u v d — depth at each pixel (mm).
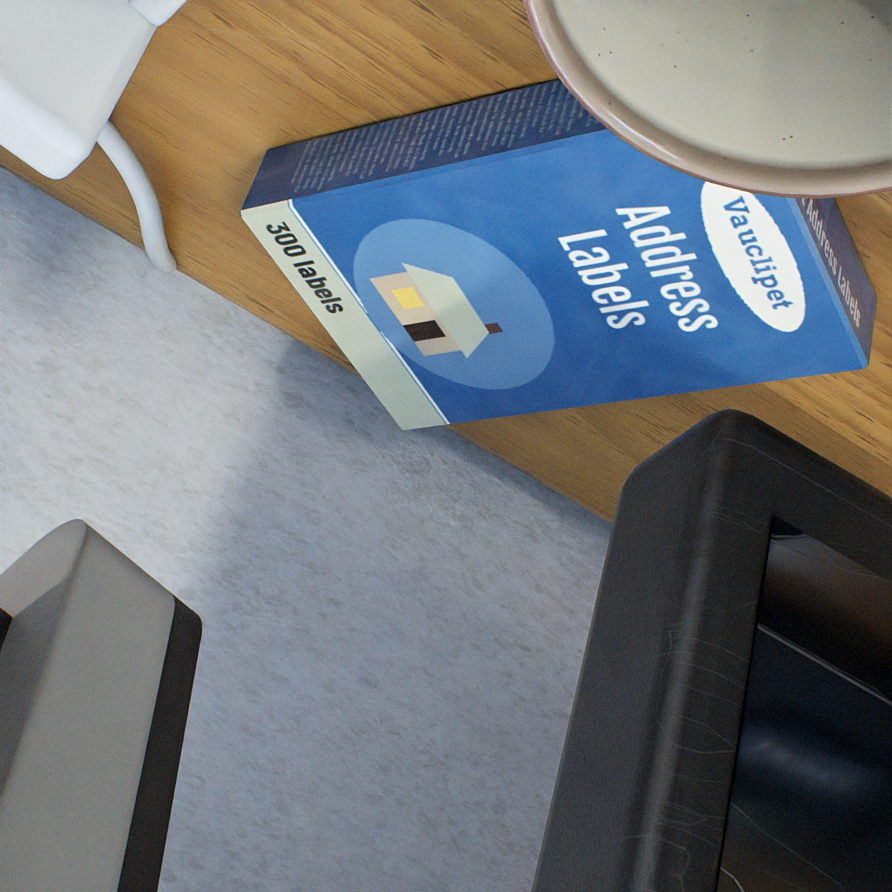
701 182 359
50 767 57
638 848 243
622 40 263
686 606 267
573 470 494
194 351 476
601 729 269
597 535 529
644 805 248
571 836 261
